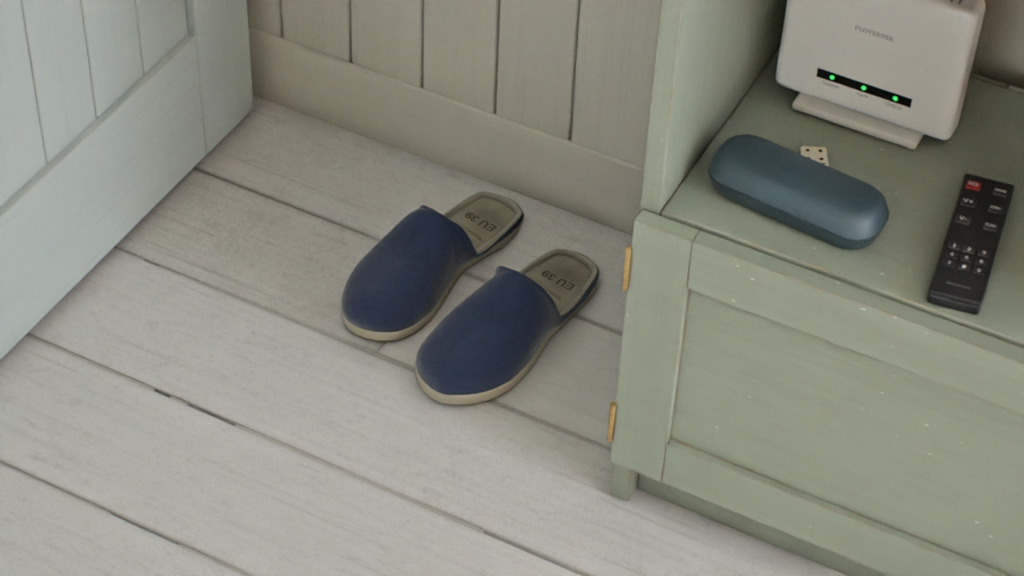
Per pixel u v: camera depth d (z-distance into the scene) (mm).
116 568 1965
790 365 1806
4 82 1987
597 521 2029
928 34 1785
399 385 2152
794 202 1747
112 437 2084
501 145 2343
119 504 2022
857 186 1753
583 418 2128
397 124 2402
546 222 2344
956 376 1711
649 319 1842
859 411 1801
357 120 2430
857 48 1829
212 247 2293
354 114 2426
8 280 2100
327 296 2244
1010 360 1673
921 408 1763
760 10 1851
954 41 1777
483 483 2059
